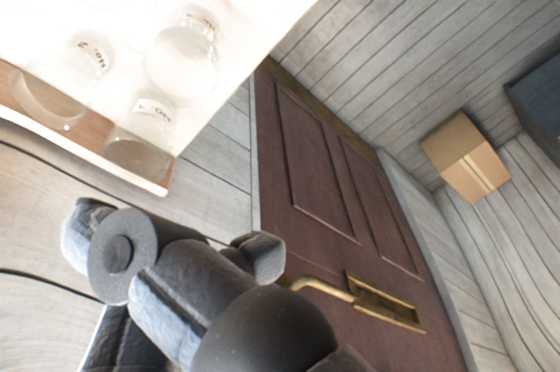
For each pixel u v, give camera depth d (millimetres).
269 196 664
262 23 336
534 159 1556
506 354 1239
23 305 236
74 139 335
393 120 1553
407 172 1798
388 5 1174
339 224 833
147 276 51
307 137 1038
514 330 1289
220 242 449
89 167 360
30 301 240
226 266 55
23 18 300
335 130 1332
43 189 300
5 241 251
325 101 1440
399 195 1427
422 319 870
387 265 907
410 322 786
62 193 316
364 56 1313
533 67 1401
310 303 50
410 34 1263
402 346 706
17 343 224
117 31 319
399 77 1396
